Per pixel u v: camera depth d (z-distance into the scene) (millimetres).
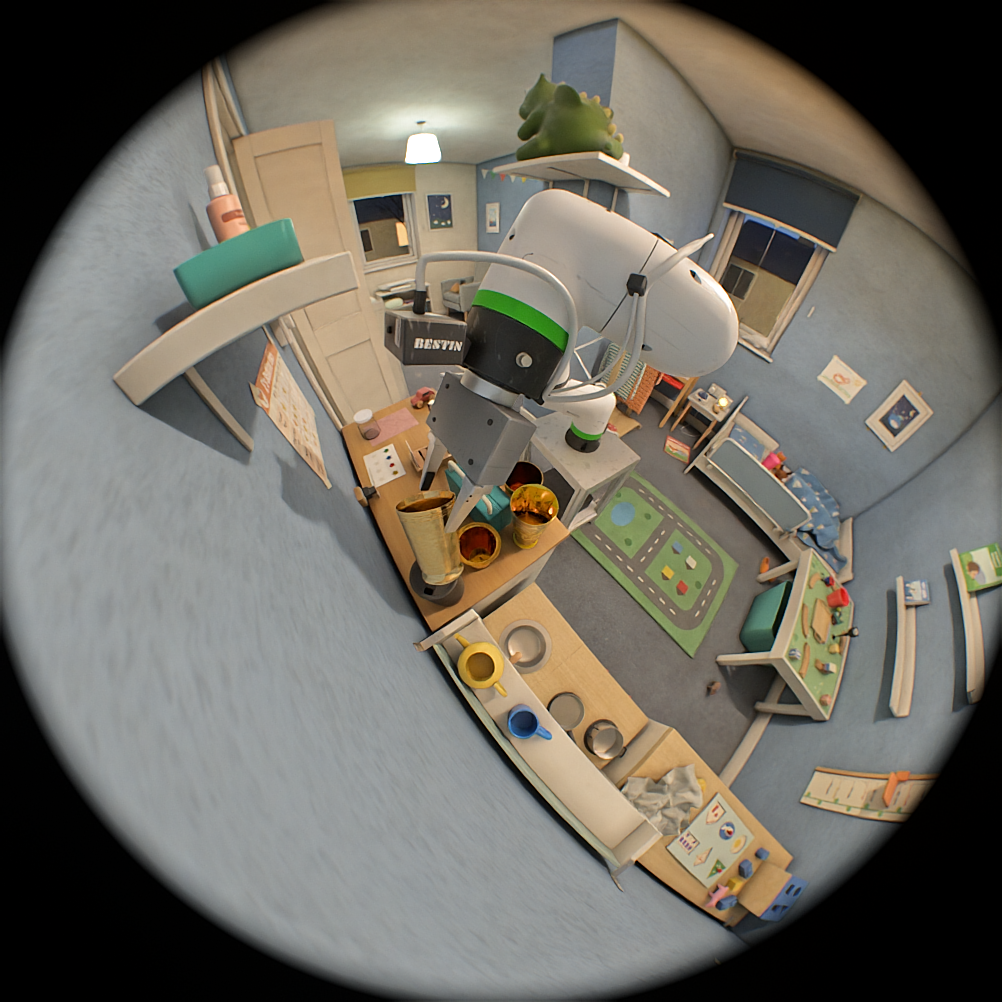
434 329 141
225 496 119
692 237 1014
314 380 631
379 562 461
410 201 2087
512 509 477
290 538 187
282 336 397
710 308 129
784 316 1031
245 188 334
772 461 1275
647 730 489
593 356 1443
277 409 280
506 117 789
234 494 131
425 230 2428
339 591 229
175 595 55
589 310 173
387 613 330
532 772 281
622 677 975
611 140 323
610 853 169
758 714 737
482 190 2196
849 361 702
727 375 1568
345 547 322
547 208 124
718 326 133
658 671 976
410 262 2665
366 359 1373
